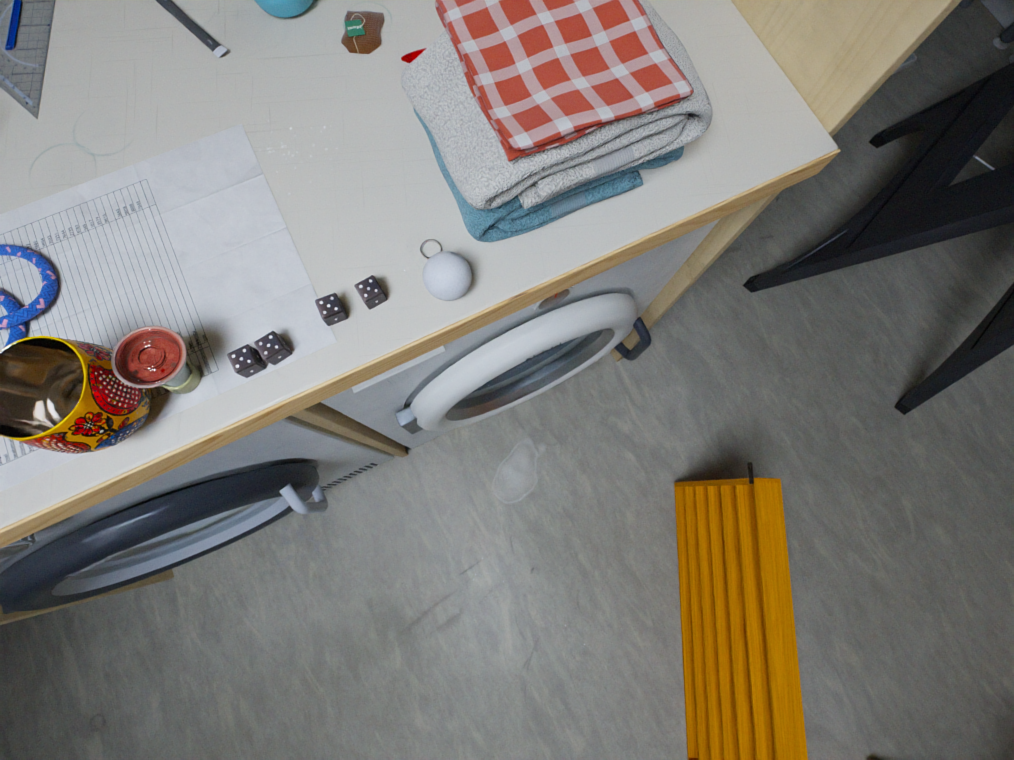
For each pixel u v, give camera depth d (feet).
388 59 1.646
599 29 1.232
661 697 3.881
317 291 1.452
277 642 3.902
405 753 3.750
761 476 4.297
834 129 1.624
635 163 1.356
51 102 1.575
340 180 1.538
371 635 3.930
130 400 1.206
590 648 3.949
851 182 4.998
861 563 4.152
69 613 3.912
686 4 1.731
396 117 1.595
